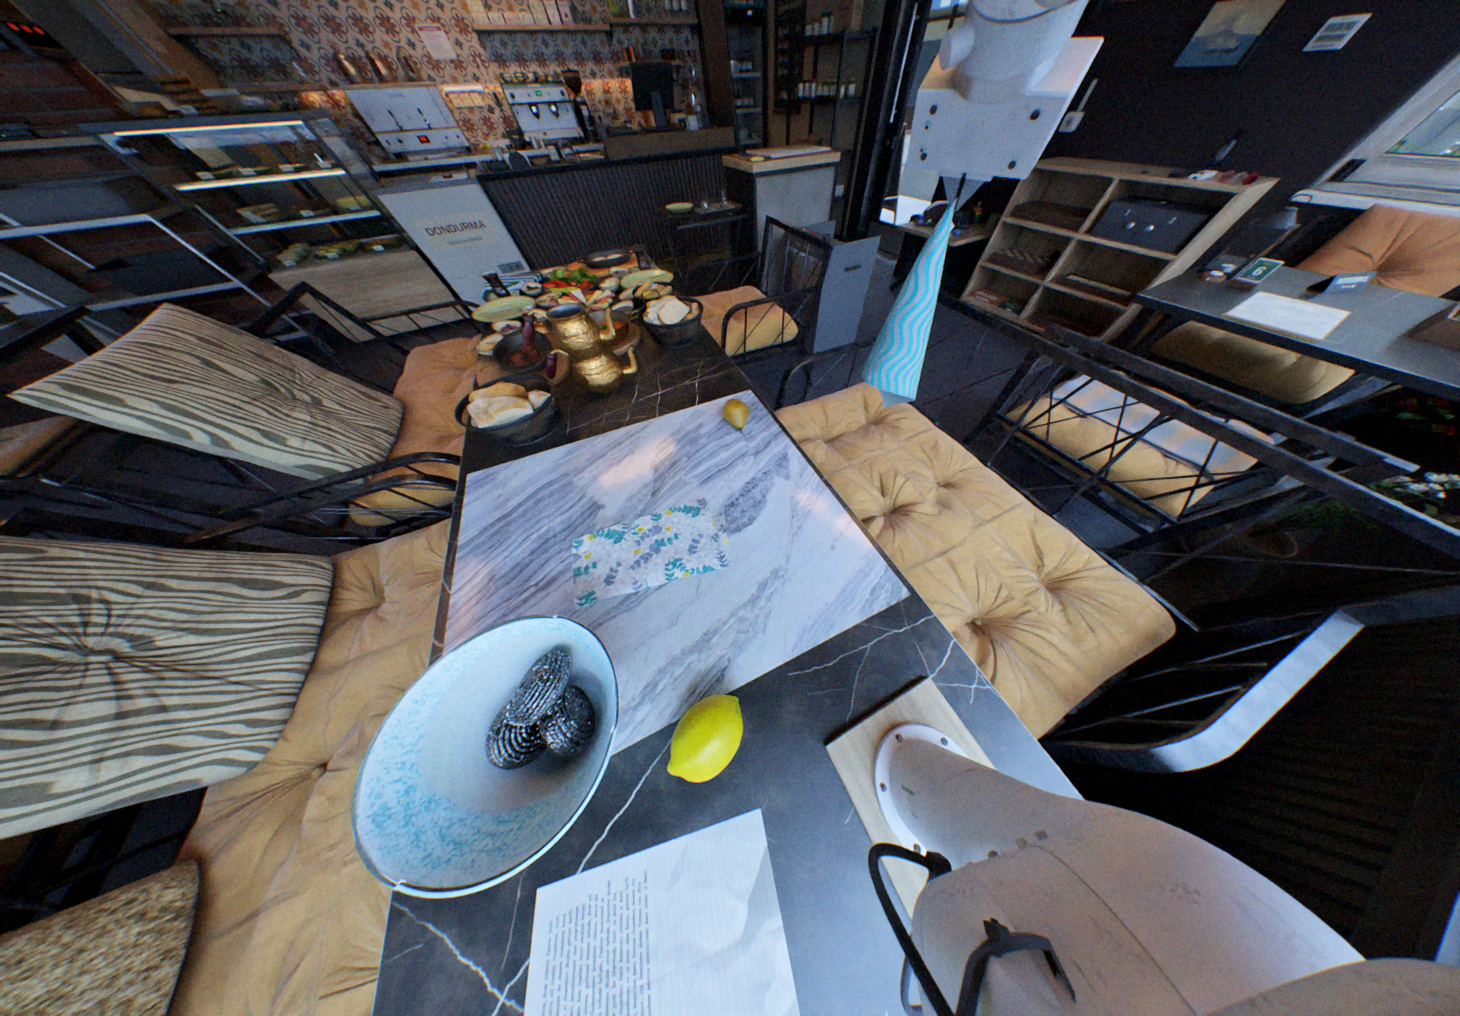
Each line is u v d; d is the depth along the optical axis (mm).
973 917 125
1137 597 696
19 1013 354
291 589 692
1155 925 119
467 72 3029
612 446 713
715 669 434
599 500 620
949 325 2439
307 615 688
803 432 1092
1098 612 698
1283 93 1356
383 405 1108
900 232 3235
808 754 377
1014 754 371
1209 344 1420
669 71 2381
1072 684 616
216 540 759
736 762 374
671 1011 275
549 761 356
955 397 1895
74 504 1488
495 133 3363
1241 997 104
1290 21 1286
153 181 1678
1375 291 1056
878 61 2607
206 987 432
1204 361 1444
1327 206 1380
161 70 1583
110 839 630
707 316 1684
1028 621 692
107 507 1562
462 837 270
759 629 464
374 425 1035
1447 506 965
